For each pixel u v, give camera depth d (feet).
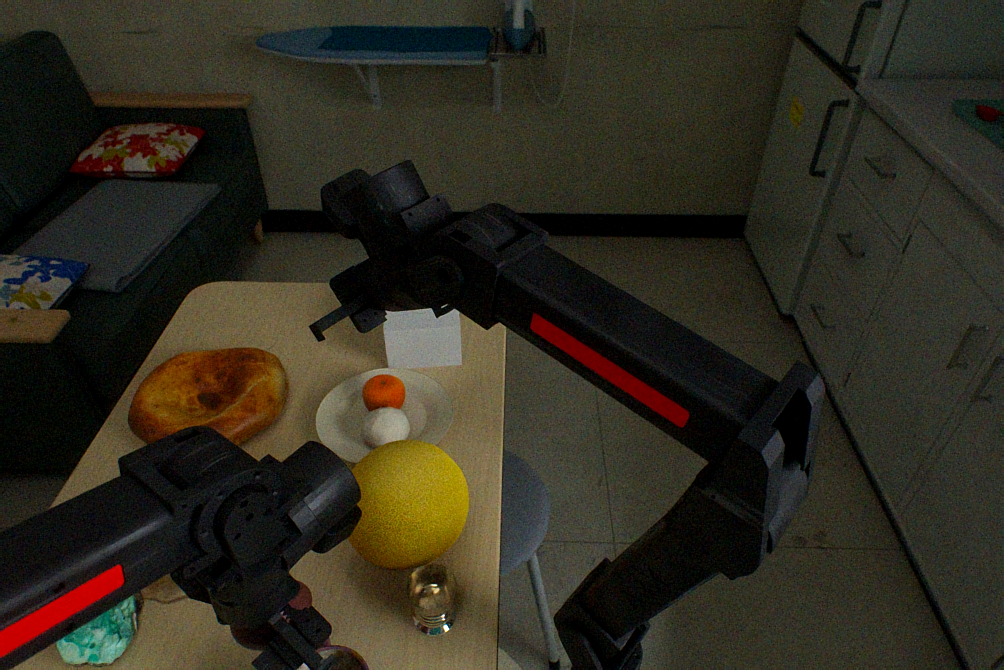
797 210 7.253
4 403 5.099
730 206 9.001
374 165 8.776
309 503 1.604
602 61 7.875
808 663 4.825
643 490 5.996
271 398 3.227
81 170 7.276
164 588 2.609
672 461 6.249
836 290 6.409
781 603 5.175
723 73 7.922
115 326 5.534
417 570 2.440
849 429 6.452
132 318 5.667
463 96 8.179
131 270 5.998
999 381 4.246
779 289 7.706
